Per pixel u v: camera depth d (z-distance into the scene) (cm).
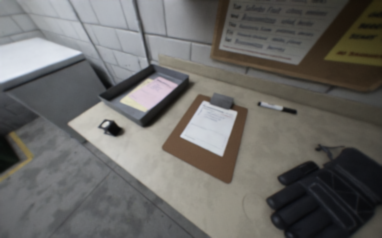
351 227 21.8
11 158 120.8
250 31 41.3
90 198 103.6
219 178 30.5
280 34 38.0
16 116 151.1
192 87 57.4
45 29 132.4
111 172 117.5
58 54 101.2
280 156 34.3
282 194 25.8
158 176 31.4
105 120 38.9
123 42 80.9
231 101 46.9
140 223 92.1
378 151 34.6
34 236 88.6
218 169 32.0
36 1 102.7
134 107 48.1
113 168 120.1
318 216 23.3
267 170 31.8
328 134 38.7
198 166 32.6
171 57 66.5
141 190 106.8
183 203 27.5
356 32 30.6
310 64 39.2
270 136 38.7
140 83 59.9
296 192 25.9
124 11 64.1
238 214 26.0
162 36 62.8
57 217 95.6
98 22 80.4
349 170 28.4
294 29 35.7
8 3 117.8
